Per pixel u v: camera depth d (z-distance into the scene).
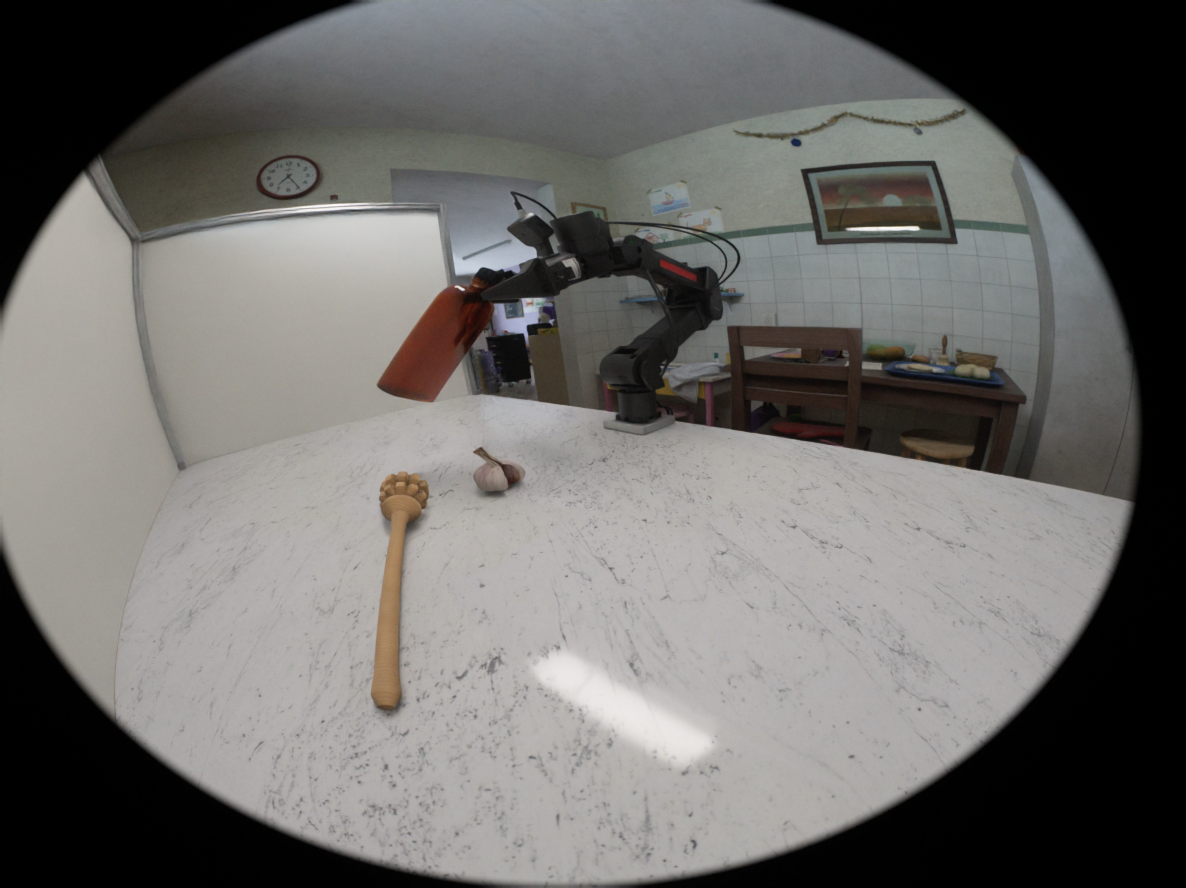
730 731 0.141
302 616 0.255
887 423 1.677
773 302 1.917
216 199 1.043
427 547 0.362
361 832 0.073
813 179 1.425
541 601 0.274
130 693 0.120
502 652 0.223
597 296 2.435
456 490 0.493
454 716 0.168
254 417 0.819
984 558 0.210
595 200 2.256
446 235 1.001
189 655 0.186
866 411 1.747
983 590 0.178
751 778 0.106
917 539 0.265
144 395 0.571
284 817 0.069
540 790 0.116
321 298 0.859
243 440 0.809
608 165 2.236
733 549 0.311
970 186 0.866
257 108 0.813
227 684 0.167
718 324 2.215
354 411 0.981
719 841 0.068
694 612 0.243
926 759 0.073
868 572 0.243
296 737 0.136
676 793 0.106
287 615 0.255
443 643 0.232
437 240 1.004
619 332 2.617
